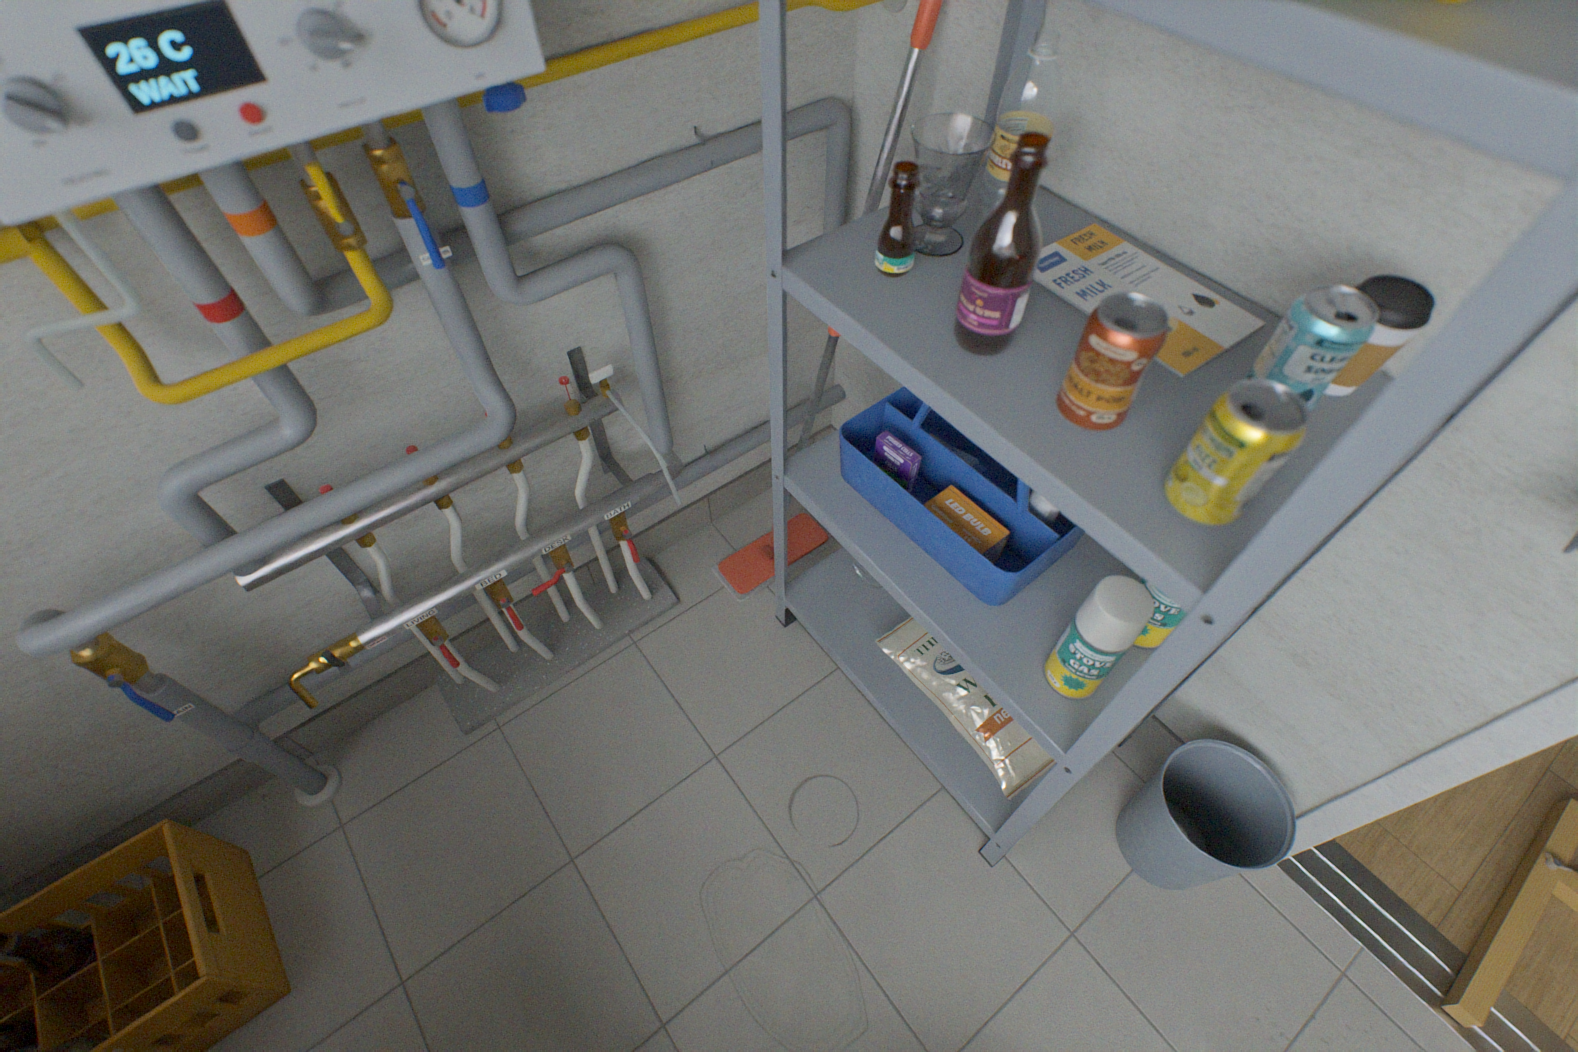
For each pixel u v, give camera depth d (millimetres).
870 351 808
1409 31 342
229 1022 1116
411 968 1196
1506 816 1337
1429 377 395
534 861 1293
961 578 1035
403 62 596
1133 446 697
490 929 1230
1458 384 386
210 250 793
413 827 1327
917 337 792
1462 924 1233
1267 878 1276
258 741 1181
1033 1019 1155
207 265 725
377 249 896
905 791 1364
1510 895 1238
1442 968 1194
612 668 1512
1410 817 1336
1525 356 671
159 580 846
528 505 1338
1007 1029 1147
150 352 820
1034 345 784
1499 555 768
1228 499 601
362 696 1382
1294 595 989
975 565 984
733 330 1371
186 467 843
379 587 1246
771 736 1426
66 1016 1110
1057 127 929
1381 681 948
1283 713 1105
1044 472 680
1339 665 986
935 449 1094
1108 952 1209
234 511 1001
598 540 1441
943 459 1091
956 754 1285
